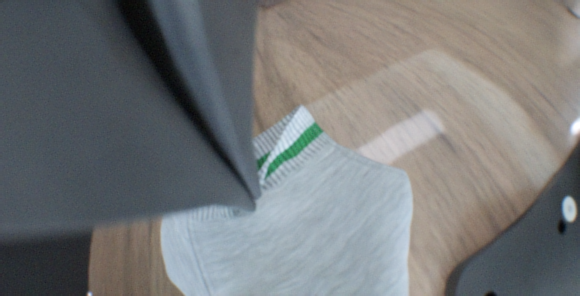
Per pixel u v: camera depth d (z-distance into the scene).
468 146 0.064
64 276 0.061
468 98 0.075
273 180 0.078
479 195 0.052
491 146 0.059
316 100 0.106
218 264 0.057
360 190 0.063
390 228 0.051
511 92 0.065
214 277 0.054
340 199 0.066
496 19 0.098
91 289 0.076
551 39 0.063
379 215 0.054
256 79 0.138
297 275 0.056
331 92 0.106
